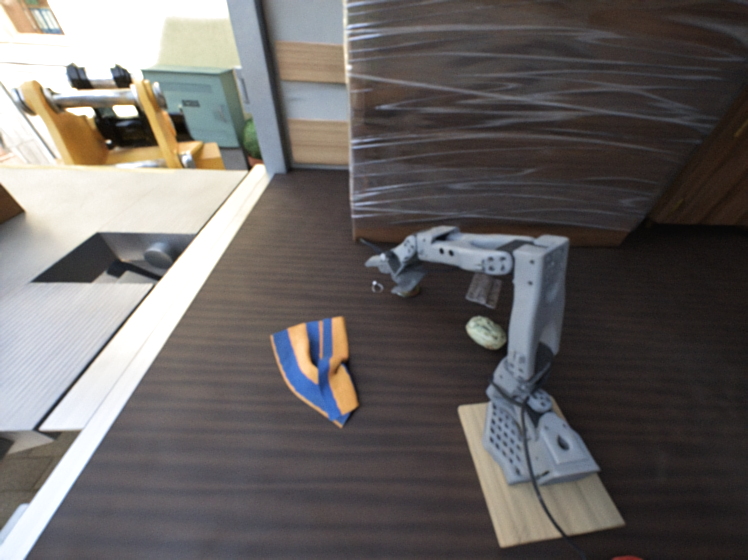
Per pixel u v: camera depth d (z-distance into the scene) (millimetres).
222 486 306
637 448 357
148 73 2108
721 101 491
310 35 756
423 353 446
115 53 2237
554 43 423
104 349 430
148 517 284
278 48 758
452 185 570
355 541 279
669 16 408
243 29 699
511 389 308
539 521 289
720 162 605
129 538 272
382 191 572
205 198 788
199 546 270
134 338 438
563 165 552
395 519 293
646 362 455
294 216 740
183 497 297
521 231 660
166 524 281
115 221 679
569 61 439
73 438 1070
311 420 362
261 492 304
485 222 639
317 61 781
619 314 533
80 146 1164
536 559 276
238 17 684
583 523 289
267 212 748
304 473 319
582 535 291
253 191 834
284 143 918
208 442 337
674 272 642
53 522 278
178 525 281
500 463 319
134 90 1118
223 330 459
